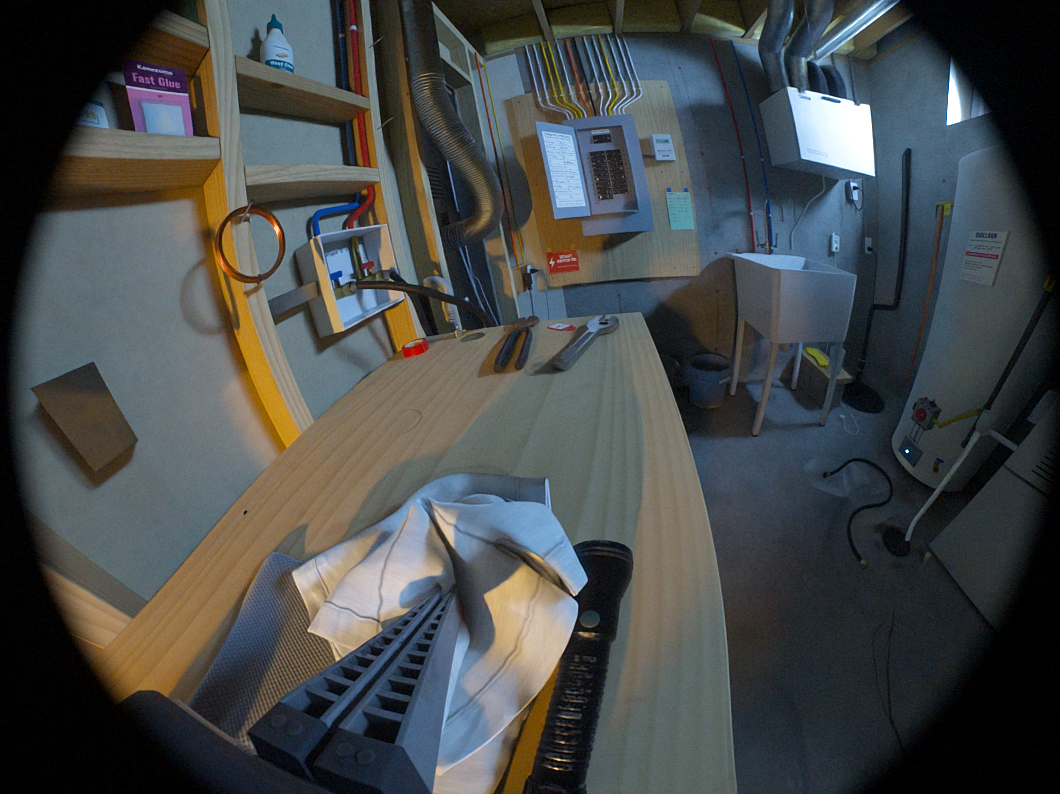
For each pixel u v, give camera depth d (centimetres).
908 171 56.6
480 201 89.3
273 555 16.9
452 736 6.7
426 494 22.7
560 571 12.0
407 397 42.8
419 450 30.7
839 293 87.1
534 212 157.2
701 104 104.2
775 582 67.0
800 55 52.7
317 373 51.6
